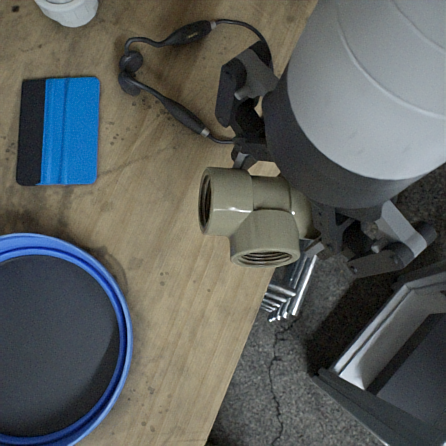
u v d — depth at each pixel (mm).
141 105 516
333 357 1356
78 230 498
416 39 143
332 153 208
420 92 158
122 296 453
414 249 275
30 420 467
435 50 142
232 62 287
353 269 321
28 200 505
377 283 1382
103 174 506
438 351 1106
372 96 171
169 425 464
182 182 501
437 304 1221
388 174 208
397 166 200
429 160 195
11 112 522
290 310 562
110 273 489
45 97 518
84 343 475
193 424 463
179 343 476
